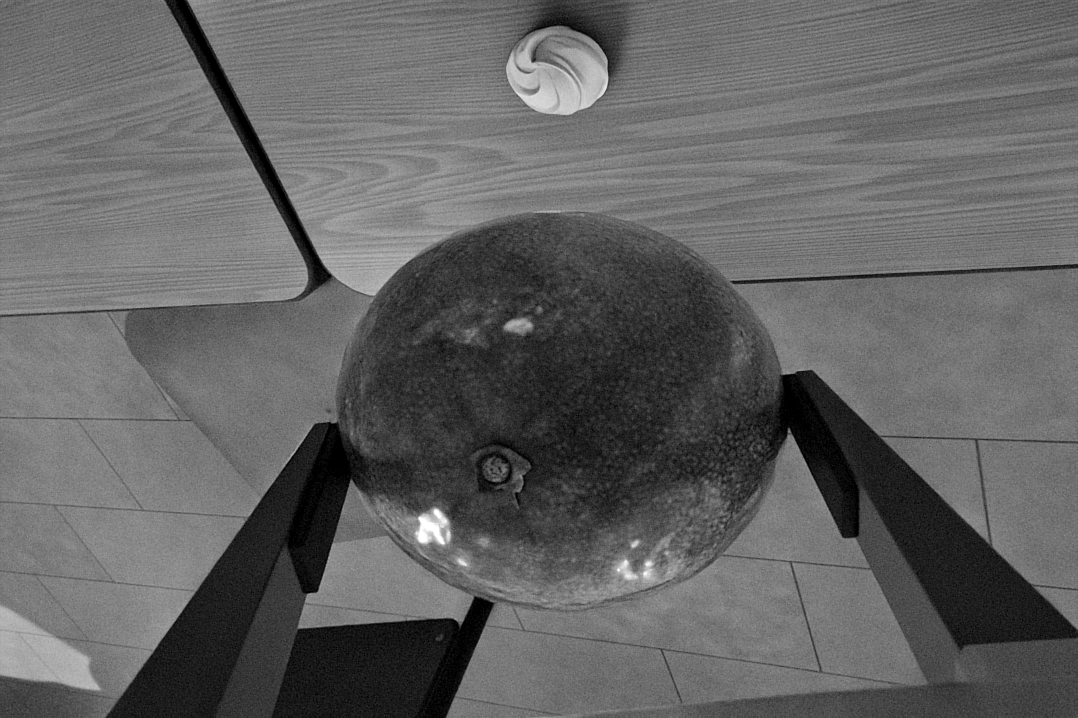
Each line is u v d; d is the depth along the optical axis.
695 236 0.483
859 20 0.396
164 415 2.115
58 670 3.186
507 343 0.126
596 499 0.126
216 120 0.552
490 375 0.125
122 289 0.675
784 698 0.074
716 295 0.136
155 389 2.068
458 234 0.143
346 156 0.533
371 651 1.059
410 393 0.130
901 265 0.453
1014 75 0.389
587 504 0.126
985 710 0.071
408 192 0.532
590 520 0.127
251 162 0.561
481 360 0.126
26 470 2.474
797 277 0.476
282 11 0.493
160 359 1.206
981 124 0.404
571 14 0.438
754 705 0.073
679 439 0.126
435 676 0.962
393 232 0.554
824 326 1.375
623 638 2.001
